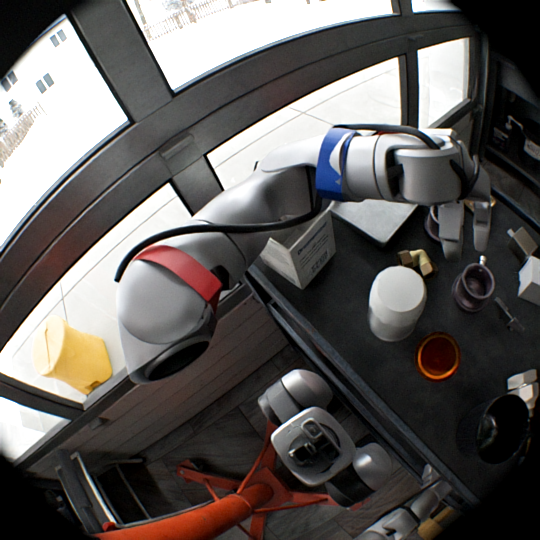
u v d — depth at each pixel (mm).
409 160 189
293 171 262
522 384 246
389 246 474
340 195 249
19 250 361
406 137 195
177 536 316
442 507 696
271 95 491
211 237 225
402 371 367
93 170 385
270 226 240
